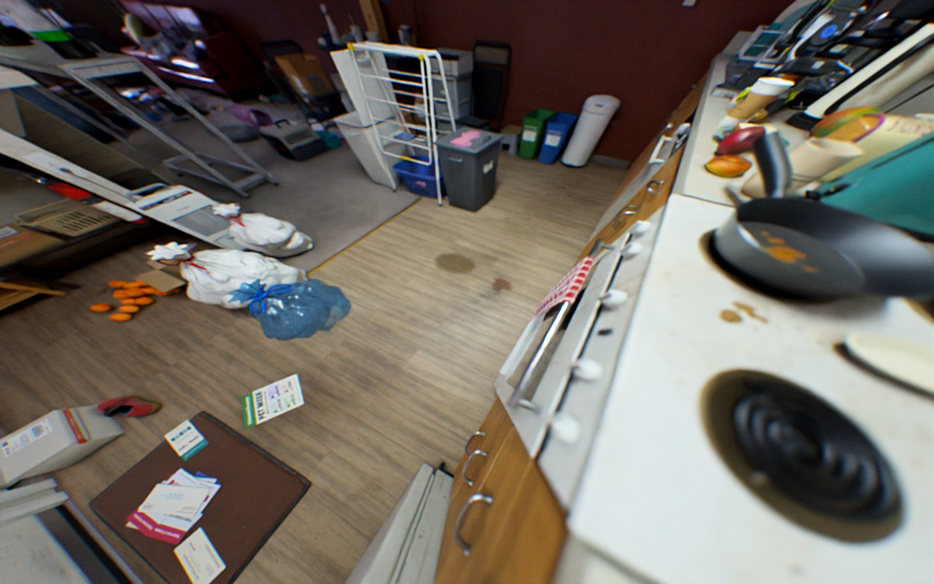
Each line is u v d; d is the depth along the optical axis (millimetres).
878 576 145
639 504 162
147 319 1135
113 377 972
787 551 150
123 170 1513
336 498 768
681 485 169
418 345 1094
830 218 300
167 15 2600
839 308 268
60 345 1047
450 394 970
